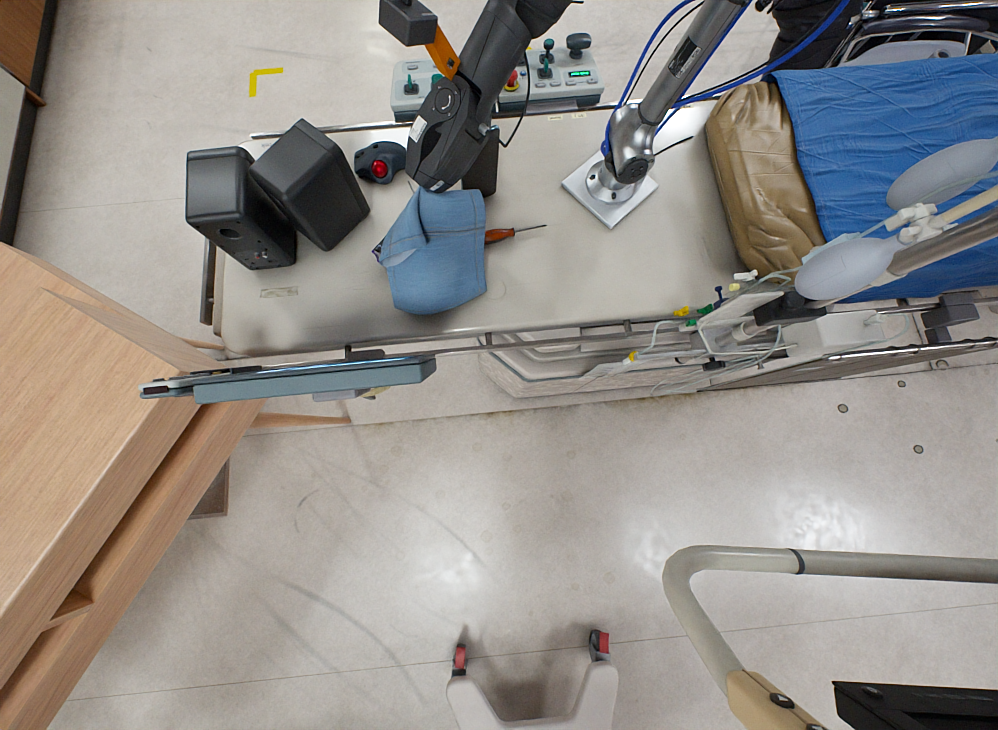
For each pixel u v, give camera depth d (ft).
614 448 4.757
